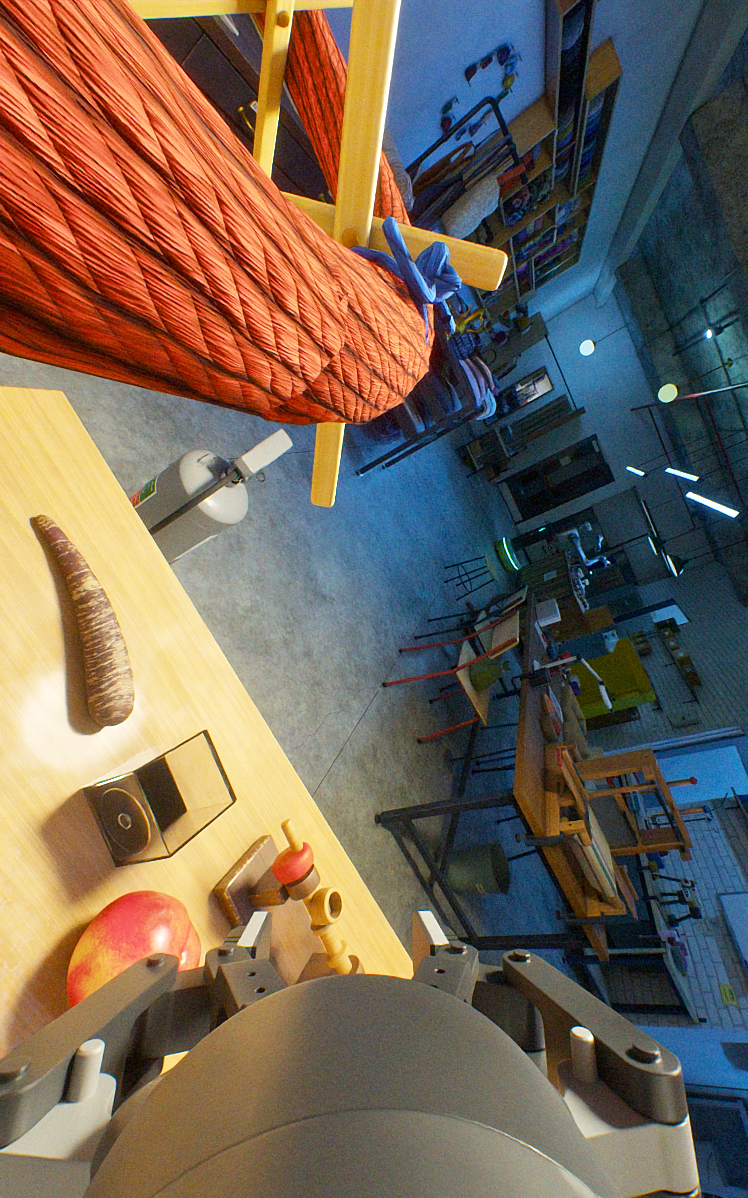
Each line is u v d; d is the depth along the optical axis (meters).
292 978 0.469
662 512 9.422
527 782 1.826
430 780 2.663
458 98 2.507
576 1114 0.086
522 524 10.394
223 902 0.446
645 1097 0.086
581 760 2.206
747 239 3.439
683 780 1.869
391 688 2.671
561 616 6.037
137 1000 0.108
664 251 5.596
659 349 6.593
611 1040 0.096
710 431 6.649
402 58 2.114
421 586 3.731
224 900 0.444
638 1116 0.086
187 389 0.062
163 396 1.921
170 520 0.997
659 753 5.638
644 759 1.883
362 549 3.033
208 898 0.446
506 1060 0.057
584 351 7.966
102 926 0.325
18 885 0.331
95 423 1.575
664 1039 3.461
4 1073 0.080
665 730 5.750
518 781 1.795
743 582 7.258
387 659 2.761
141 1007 0.110
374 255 0.120
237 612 1.824
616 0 2.414
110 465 1.564
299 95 0.245
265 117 0.261
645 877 3.584
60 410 0.505
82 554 0.465
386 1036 0.053
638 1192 0.080
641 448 9.155
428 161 2.868
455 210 2.367
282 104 1.261
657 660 7.209
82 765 0.395
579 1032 0.099
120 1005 0.105
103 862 0.382
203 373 0.060
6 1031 0.300
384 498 3.753
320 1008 0.059
